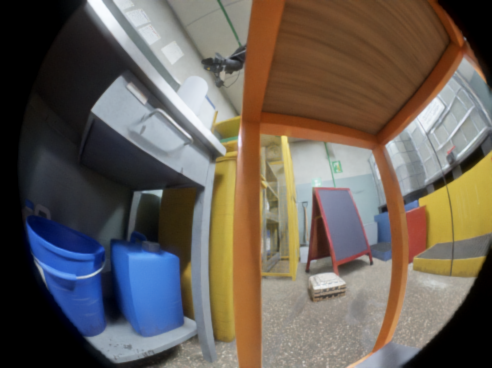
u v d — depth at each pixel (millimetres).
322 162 2841
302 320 451
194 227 383
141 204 660
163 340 108
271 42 114
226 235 489
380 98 190
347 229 1292
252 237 157
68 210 185
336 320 368
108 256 337
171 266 297
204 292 296
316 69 168
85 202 298
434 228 521
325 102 225
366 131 285
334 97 212
